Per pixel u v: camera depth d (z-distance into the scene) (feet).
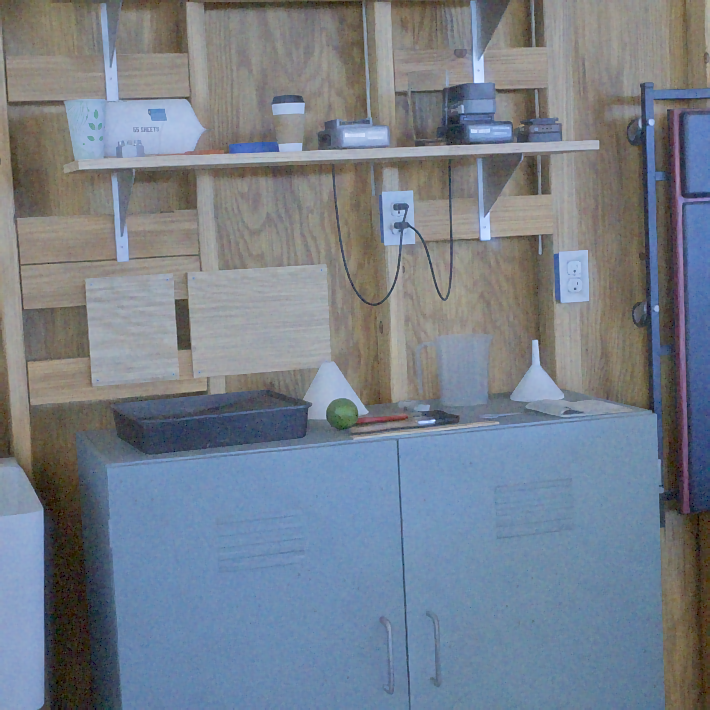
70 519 10.068
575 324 10.771
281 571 8.663
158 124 9.245
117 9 9.092
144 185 10.034
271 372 10.412
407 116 10.561
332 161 9.545
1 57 9.400
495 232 10.524
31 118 9.773
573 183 10.675
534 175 10.871
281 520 8.637
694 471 10.946
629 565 9.359
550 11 10.511
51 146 9.827
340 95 10.399
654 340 10.865
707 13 10.889
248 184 10.251
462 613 9.036
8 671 7.814
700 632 11.643
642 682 9.457
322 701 8.807
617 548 9.323
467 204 10.442
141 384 9.845
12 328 9.559
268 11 10.194
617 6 10.986
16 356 9.582
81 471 9.530
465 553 9.009
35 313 9.884
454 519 8.969
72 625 10.132
